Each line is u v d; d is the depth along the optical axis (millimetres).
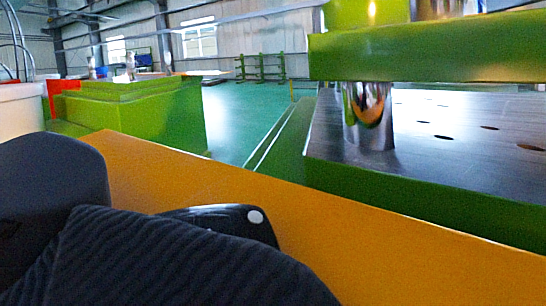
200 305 55
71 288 61
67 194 89
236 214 97
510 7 227
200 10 6261
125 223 73
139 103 880
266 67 5252
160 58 6852
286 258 68
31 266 76
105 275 62
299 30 4700
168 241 68
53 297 60
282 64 4612
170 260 63
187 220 94
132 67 1010
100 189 99
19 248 77
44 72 11792
